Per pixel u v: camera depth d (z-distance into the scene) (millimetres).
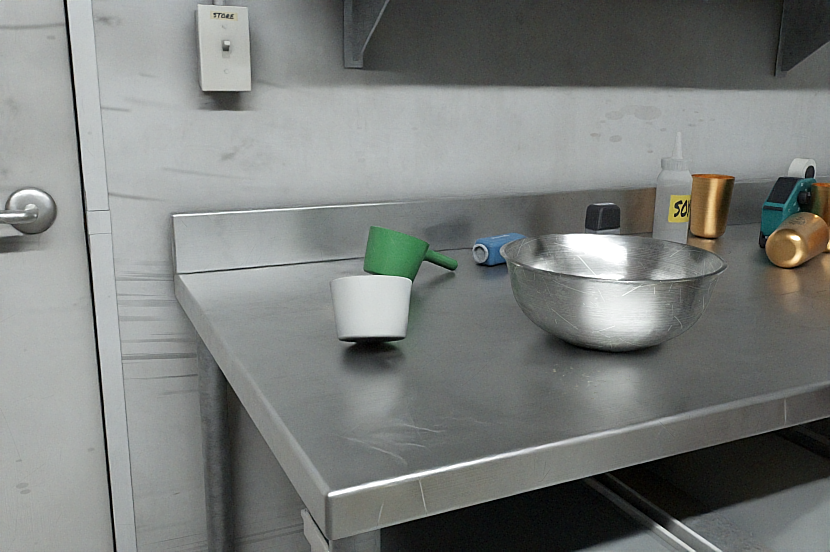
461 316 948
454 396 705
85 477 1181
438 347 835
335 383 732
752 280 1144
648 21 1429
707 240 1438
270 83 1156
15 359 1102
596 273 967
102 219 1095
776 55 1585
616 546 826
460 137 1314
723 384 742
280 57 1154
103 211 1094
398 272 1046
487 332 888
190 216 1121
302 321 919
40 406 1130
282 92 1167
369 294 785
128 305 1139
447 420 654
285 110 1175
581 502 912
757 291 1083
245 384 748
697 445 689
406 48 1237
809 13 1524
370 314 784
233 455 1263
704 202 1431
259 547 1321
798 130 1661
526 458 607
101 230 1098
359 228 1240
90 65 1046
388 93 1241
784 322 941
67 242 1097
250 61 1137
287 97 1172
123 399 1164
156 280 1148
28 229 1065
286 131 1183
